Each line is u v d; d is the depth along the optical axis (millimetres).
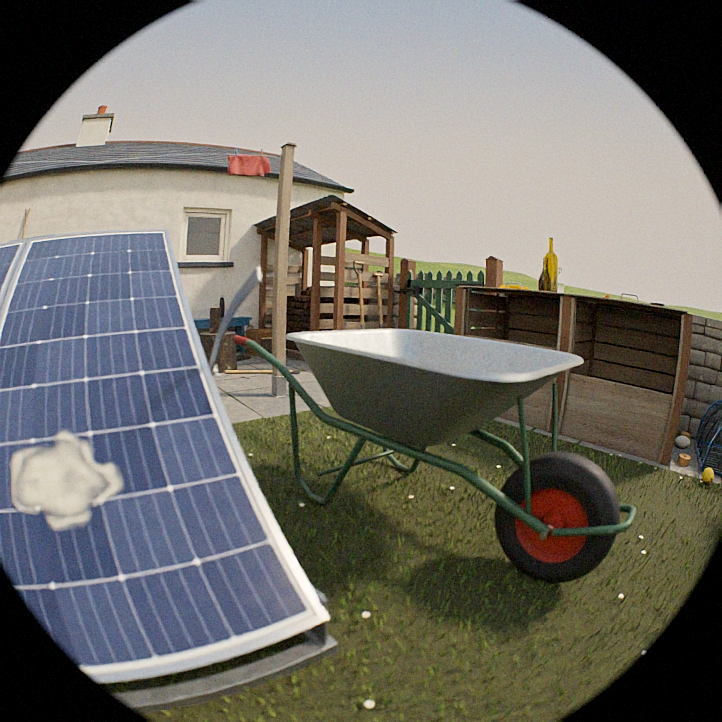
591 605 655
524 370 1122
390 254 3834
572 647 533
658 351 1868
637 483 1234
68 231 3038
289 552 641
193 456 708
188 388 827
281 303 2549
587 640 538
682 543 753
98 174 3086
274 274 2528
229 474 717
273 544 645
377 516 1169
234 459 748
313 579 874
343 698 490
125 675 317
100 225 3308
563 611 666
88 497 524
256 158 2207
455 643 633
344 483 1441
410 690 508
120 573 460
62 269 895
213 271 4425
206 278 4382
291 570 615
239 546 612
